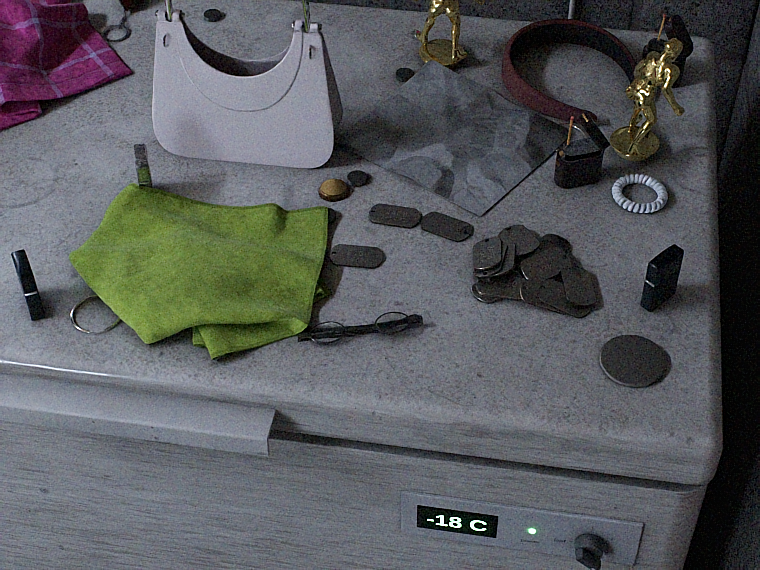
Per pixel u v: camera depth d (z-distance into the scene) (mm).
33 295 1135
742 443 1398
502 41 1453
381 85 1398
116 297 1143
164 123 1295
